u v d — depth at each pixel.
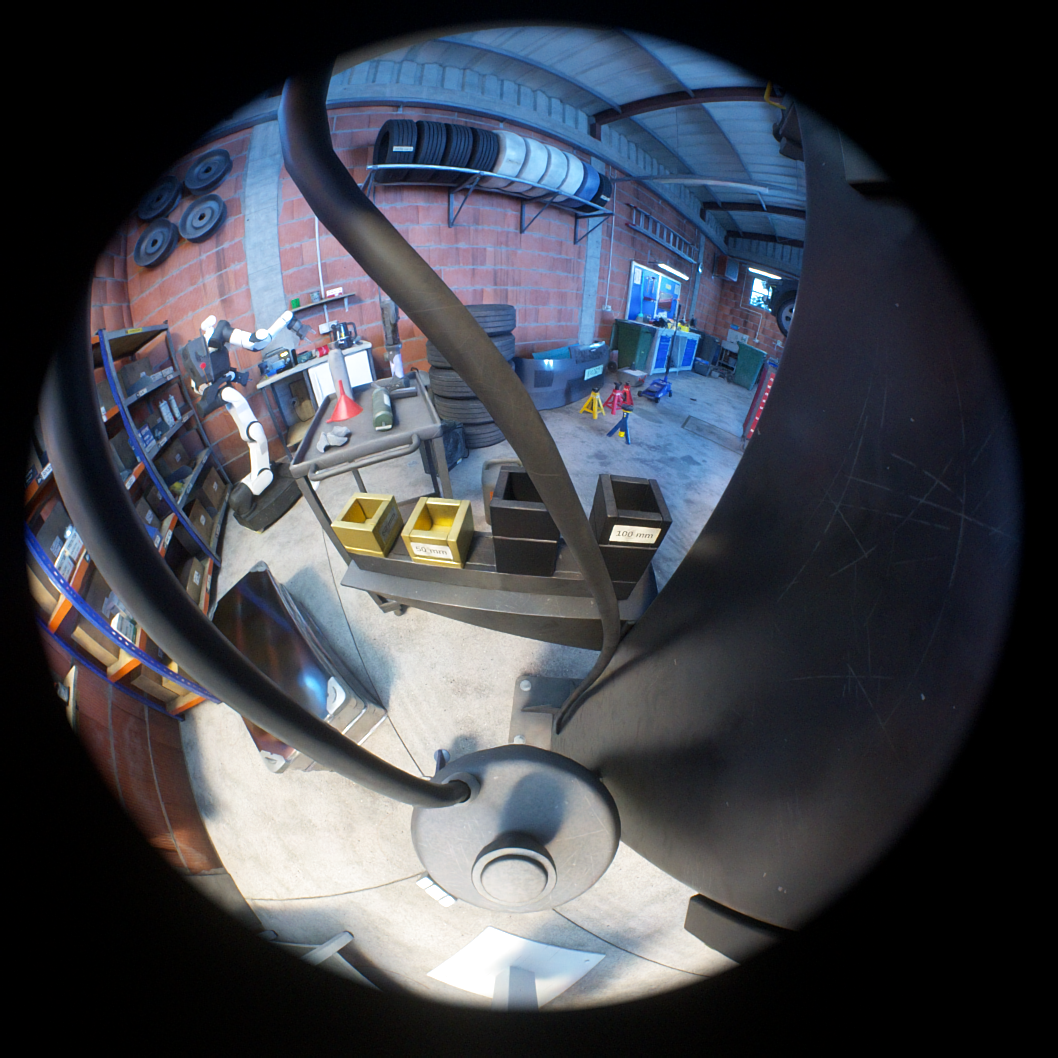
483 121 0.829
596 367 2.842
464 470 1.943
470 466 1.980
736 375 4.857
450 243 1.891
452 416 1.943
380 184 0.996
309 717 0.053
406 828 0.496
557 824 0.108
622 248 2.959
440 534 0.274
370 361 1.839
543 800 0.123
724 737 0.099
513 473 0.270
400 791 0.067
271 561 1.279
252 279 0.988
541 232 2.262
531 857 0.066
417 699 0.882
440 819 0.108
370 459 0.539
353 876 0.267
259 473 1.389
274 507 1.452
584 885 0.069
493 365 0.077
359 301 1.803
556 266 2.703
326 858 0.291
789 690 0.070
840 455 0.061
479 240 2.013
